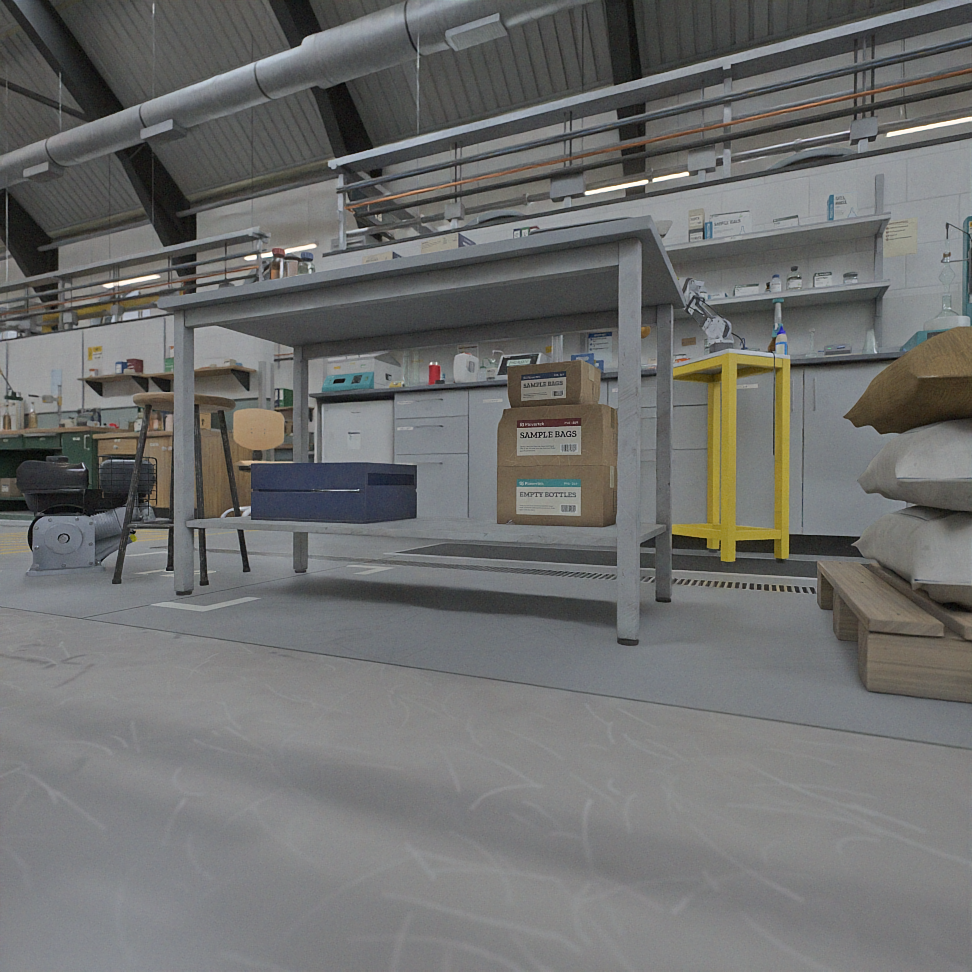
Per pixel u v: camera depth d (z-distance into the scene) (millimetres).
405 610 1591
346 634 1337
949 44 3133
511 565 2468
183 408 1778
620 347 1258
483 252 1350
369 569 2338
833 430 2754
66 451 6043
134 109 8120
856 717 873
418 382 4239
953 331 1088
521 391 1700
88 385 6739
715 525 2884
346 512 1707
